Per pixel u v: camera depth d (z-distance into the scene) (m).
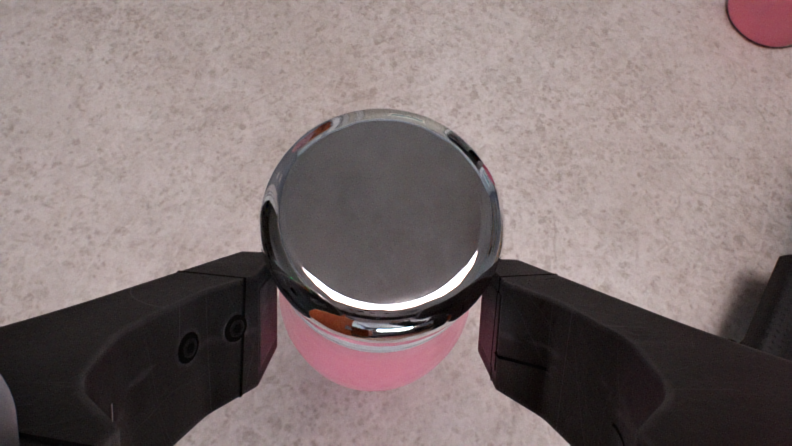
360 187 0.098
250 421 0.281
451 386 0.296
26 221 0.310
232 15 0.379
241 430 0.279
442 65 0.379
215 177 0.331
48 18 0.364
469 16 0.398
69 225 0.311
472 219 0.097
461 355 0.303
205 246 0.314
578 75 0.386
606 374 0.078
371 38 0.382
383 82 0.369
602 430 0.079
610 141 0.367
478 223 0.097
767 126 0.384
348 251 0.093
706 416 0.053
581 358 0.084
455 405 0.293
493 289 0.110
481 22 0.397
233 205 0.325
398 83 0.369
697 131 0.377
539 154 0.358
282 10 0.384
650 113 0.379
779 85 0.399
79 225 0.312
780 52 0.412
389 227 0.095
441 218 0.097
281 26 0.379
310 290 0.090
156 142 0.336
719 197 0.358
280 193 0.096
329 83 0.364
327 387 0.290
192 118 0.345
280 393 0.287
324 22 0.384
